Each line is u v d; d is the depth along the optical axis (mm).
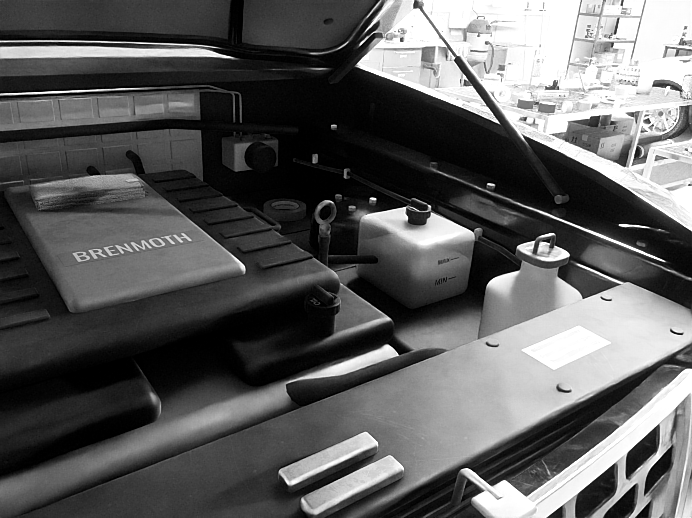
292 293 932
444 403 667
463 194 1332
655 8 11071
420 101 1749
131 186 1164
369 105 1996
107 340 783
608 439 628
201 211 1178
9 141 1373
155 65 1402
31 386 776
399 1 1446
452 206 1364
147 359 910
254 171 1834
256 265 982
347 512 523
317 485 549
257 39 1459
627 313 883
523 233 1218
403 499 547
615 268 1067
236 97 1712
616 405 692
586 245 1106
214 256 961
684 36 10544
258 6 1318
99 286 850
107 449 740
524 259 1007
